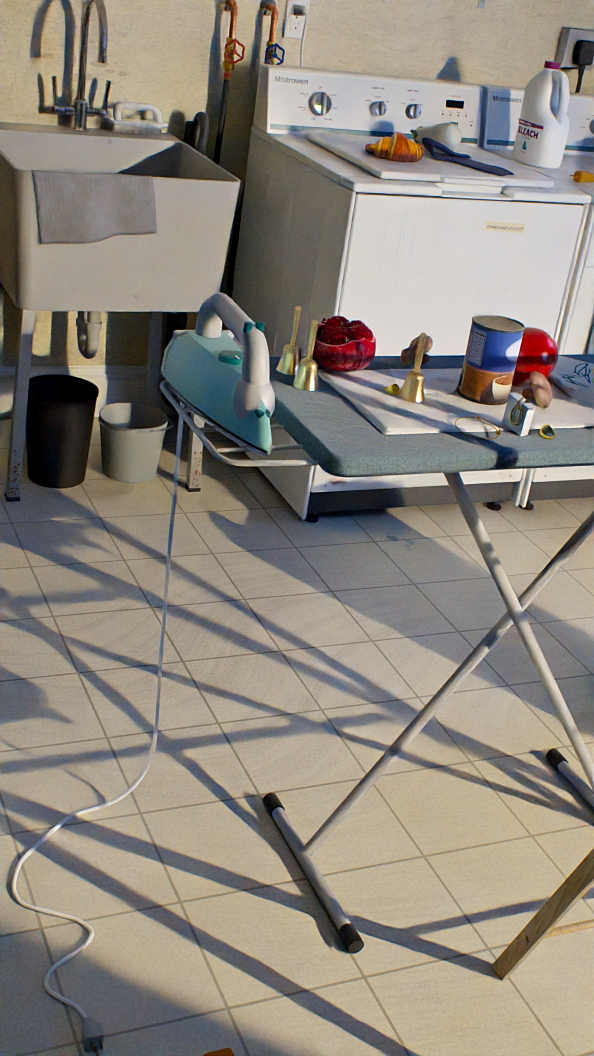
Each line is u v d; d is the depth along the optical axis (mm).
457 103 3655
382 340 3215
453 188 3147
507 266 3257
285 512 3465
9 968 1912
